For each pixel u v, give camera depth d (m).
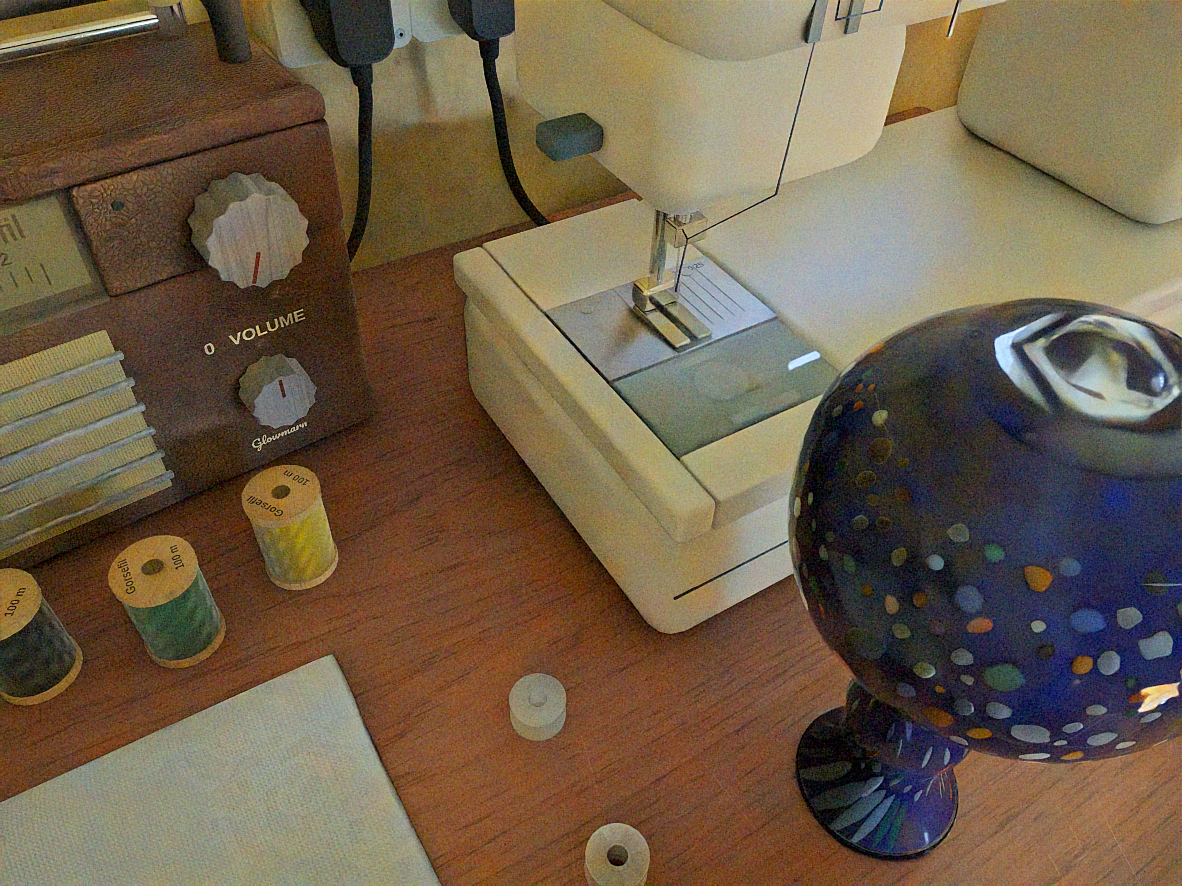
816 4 0.222
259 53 0.338
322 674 0.324
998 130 0.453
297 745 0.309
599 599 0.367
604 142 0.263
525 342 0.350
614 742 0.323
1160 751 0.326
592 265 0.384
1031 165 0.458
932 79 0.728
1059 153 0.429
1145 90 0.385
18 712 0.326
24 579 0.315
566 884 0.289
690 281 0.378
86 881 0.280
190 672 0.339
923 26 0.684
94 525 0.370
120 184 0.294
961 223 0.417
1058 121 0.423
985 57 0.444
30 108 0.300
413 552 0.382
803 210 0.420
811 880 0.291
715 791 0.311
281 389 0.365
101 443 0.347
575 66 0.261
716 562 0.319
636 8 0.233
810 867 0.294
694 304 0.367
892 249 0.400
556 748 0.321
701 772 0.316
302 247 0.329
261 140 0.315
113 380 0.334
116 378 0.334
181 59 0.330
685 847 0.298
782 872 0.293
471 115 0.529
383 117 0.501
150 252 0.314
